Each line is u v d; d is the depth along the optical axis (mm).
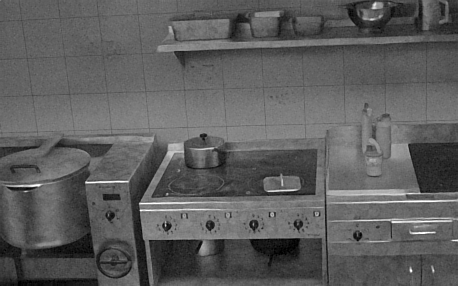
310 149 4197
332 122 4251
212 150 3995
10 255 4440
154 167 4234
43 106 4394
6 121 4444
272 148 4250
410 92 4159
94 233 3808
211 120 4318
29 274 4573
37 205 3853
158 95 4306
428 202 3524
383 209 3556
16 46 4306
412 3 4020
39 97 4381
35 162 3979
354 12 3831
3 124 4451
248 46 3868
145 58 4252
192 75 4253
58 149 4172
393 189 3629
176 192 3759
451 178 3722
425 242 3583
